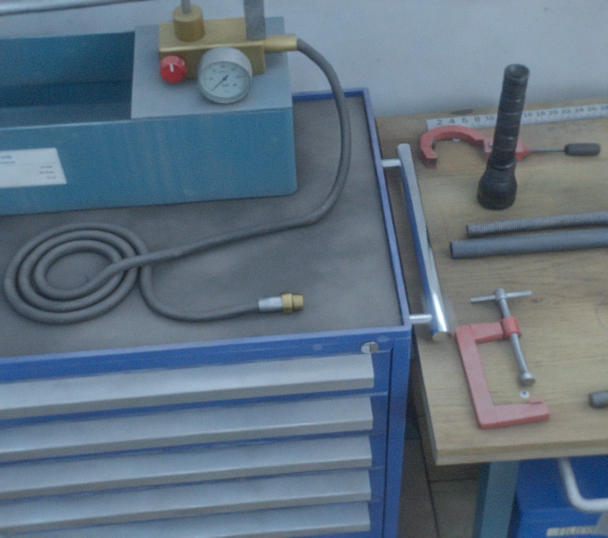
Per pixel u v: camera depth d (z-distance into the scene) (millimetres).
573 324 1298
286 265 1252
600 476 1607
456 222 1428
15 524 1376
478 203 1451
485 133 1552
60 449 1241
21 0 1193
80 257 1275
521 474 1613
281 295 1219
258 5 1191
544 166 1497
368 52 1594
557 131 1547
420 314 1279
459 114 1585
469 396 1230
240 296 1221
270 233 1290
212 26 1249
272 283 1233
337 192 1296
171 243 1285
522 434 1192
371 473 1413
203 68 1178
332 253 1263
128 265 1226
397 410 1294
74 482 1307
